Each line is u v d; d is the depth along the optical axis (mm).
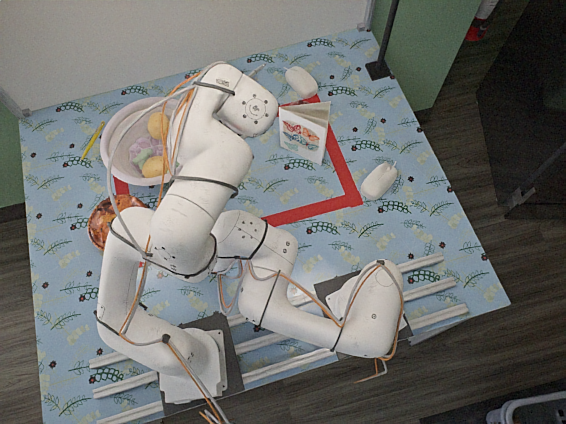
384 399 1749
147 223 677
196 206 597
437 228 1141
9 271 2003
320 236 1142
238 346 1021
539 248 1971
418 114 2158
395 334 821
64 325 1072
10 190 1897
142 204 1148
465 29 1690
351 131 1264
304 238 1141
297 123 1105
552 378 1760
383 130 1262
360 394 1758
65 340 1058
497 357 1797
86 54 1203
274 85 1335
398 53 1719
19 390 1802
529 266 1940
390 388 1764
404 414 1726
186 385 916
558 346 1807
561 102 1554
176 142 614
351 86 1325
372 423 1717
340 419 1725
